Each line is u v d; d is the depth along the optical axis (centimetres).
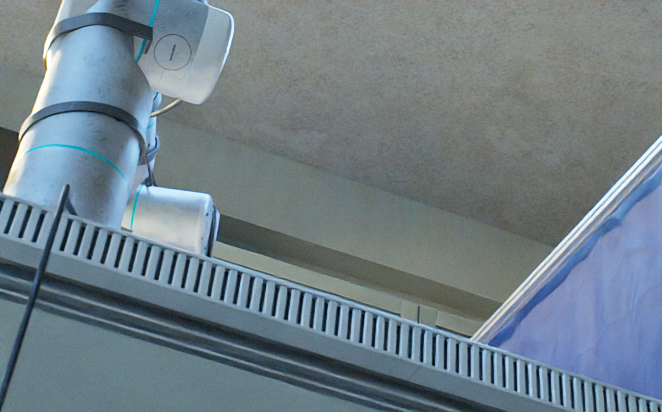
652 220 181.0
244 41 350.8
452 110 363.4
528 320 206.4
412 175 384.4
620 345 176.2
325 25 344.3
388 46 347.9
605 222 193.2
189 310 111.8
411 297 378.6
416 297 379.3
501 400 118.0
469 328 338.0
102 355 122.9
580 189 382.8
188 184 361.7
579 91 354.2
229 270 114.0
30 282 109.2
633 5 330.9
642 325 172.1
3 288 110.2
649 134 364.0
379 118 368.1
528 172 379.3
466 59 349.0
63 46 138.6
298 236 364.6
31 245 107.0
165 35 143.5
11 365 95.2
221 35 145.7
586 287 192.6
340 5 338.8
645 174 183.3
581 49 343.1
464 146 373.6
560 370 121.3
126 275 108.9
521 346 205.7
